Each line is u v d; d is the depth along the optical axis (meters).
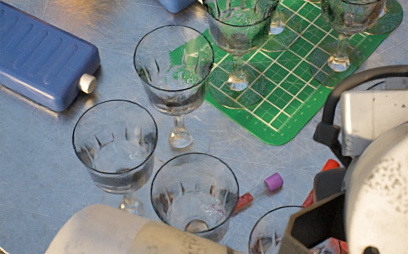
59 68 1.011
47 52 1.023
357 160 0.451
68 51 1.024
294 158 0.983
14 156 0.990
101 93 1.033
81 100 1.029
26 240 0.936
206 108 1.020
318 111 1.015
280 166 0.978
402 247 0.313
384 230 0.315
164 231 0.382
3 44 1.031
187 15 1.093
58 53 1.023
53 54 1.023
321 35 1.069
